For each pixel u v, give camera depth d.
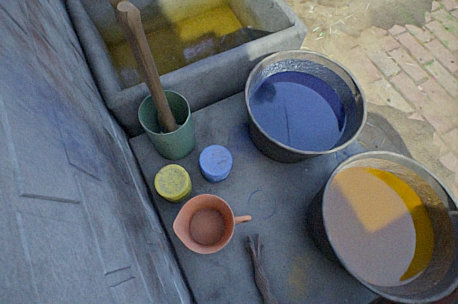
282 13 0.688
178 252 0.573
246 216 0.497
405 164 0.509
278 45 0.654
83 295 0.173
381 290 0.427
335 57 1.446
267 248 0.583
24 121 0.201
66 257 0.174
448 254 0.460
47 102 0.264
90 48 0.607
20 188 0.161
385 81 1.398
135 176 0.551
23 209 0.157
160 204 0.611
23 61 0.252
